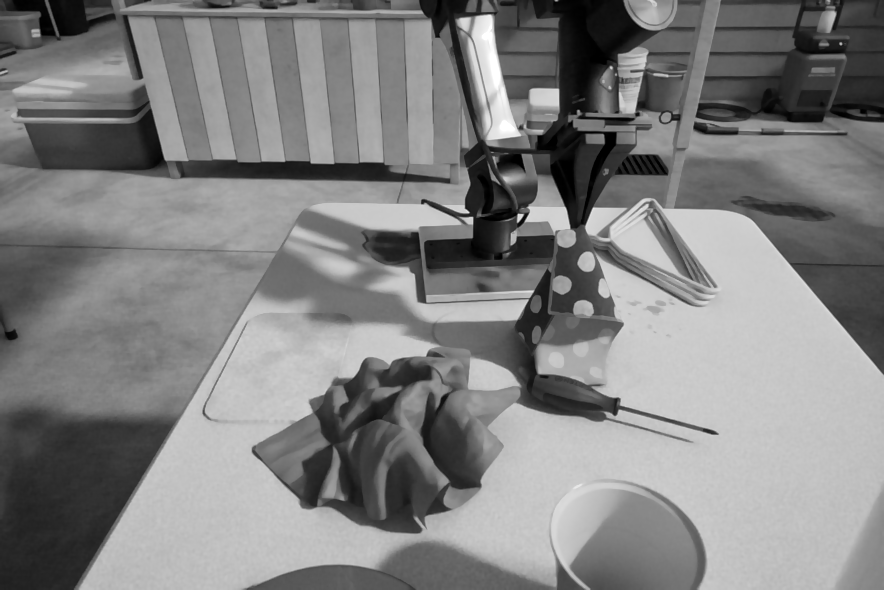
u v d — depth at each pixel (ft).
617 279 2.871
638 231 3.288
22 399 5.835
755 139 12.033
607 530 1.433
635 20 1.724
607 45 1.854
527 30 13.856
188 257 8.142
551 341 2.264
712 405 2.154
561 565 1.206
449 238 3.136
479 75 2.636
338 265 2.993
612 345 2.445
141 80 10.722
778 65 13.951
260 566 1.640
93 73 16.783
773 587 1.588
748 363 2.348
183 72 9.478
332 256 3.069
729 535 1.716
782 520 1.757
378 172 10.685
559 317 2.240
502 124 2.654
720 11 13.449
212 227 8.891
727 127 12.236
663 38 13.784
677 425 2.072
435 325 2.565
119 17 9.164
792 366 2.333
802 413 2.120
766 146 11.689
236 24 9.073
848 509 1.790
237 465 1.932
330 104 9.602
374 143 9.888
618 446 1.993
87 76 10.947
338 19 8.956
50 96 10.140
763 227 8.817
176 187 10.138
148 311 7.070
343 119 9.714
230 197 9.793
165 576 1.619
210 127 9.906
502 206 2.685
